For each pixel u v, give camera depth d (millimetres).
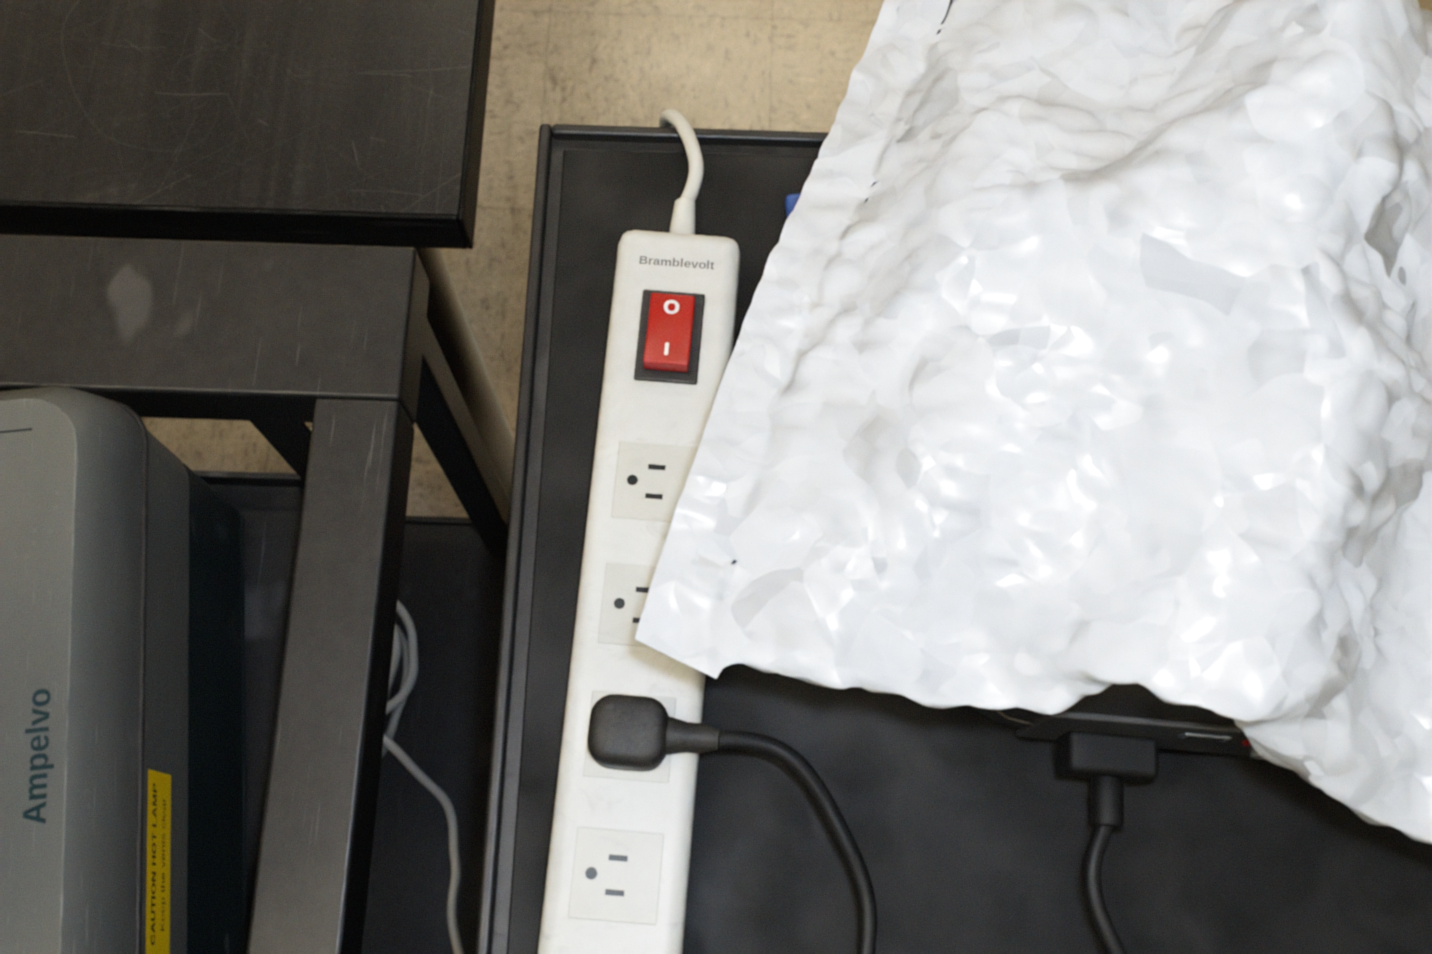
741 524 461
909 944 543
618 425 573
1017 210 435
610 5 1894
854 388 457
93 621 548
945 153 471
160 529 617
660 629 448
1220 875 552
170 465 638
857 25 1887
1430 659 440
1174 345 423
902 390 446
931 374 439
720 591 453
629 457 568
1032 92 474
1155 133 442
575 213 641
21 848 515
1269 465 402
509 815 560
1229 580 395
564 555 590
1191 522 409
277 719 598
